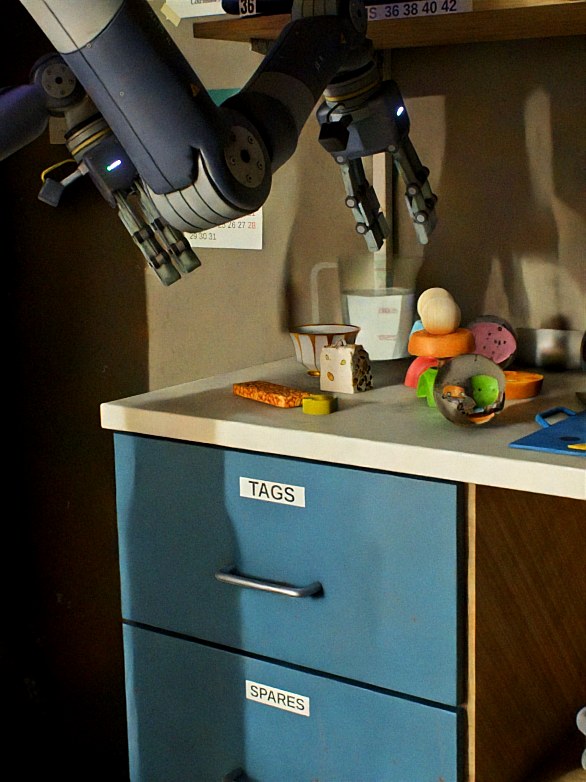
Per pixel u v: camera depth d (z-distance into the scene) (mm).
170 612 1528
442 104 1843
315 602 1394
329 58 1248
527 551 1392
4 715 2658
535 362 1707
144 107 1029
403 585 1322
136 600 1559
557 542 1457
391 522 1319
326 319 2022
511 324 1832
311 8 1300
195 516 1480
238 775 1493
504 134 1793
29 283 2414
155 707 1568
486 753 1348
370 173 1933
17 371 2472
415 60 1858
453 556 1281
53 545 2487
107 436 2353
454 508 1271
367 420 1406
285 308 2066
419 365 1590
